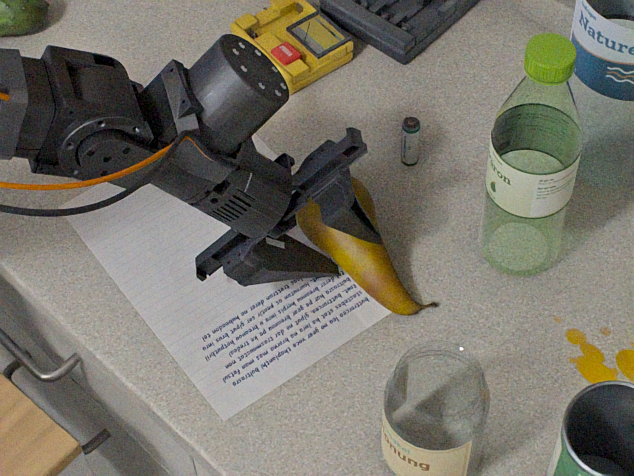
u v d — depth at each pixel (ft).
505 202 2.953
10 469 3.118
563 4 3.590
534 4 3.678
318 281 3.199
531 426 2.934
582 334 3.075
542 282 3.175
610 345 3.057
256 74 2.643
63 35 3.766
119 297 3.191
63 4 3.849
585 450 2.847
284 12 3.707
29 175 3.442
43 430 3.183
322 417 2.970
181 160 2.679
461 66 3.630
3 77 2.392
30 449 3.151
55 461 3.129
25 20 3.673
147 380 3.044
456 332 3.096
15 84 2.386
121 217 3.342
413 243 3.261
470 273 3.199
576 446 2.815
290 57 3.548
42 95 2.451
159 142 2.620
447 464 2.703
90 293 3.201
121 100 2.545
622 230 3.263
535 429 2.929
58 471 3.152
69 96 2.469
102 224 3.330
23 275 3.241
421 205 3.333
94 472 4.622
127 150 2.565
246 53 2.678
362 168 3.415
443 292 3.168
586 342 3.065
